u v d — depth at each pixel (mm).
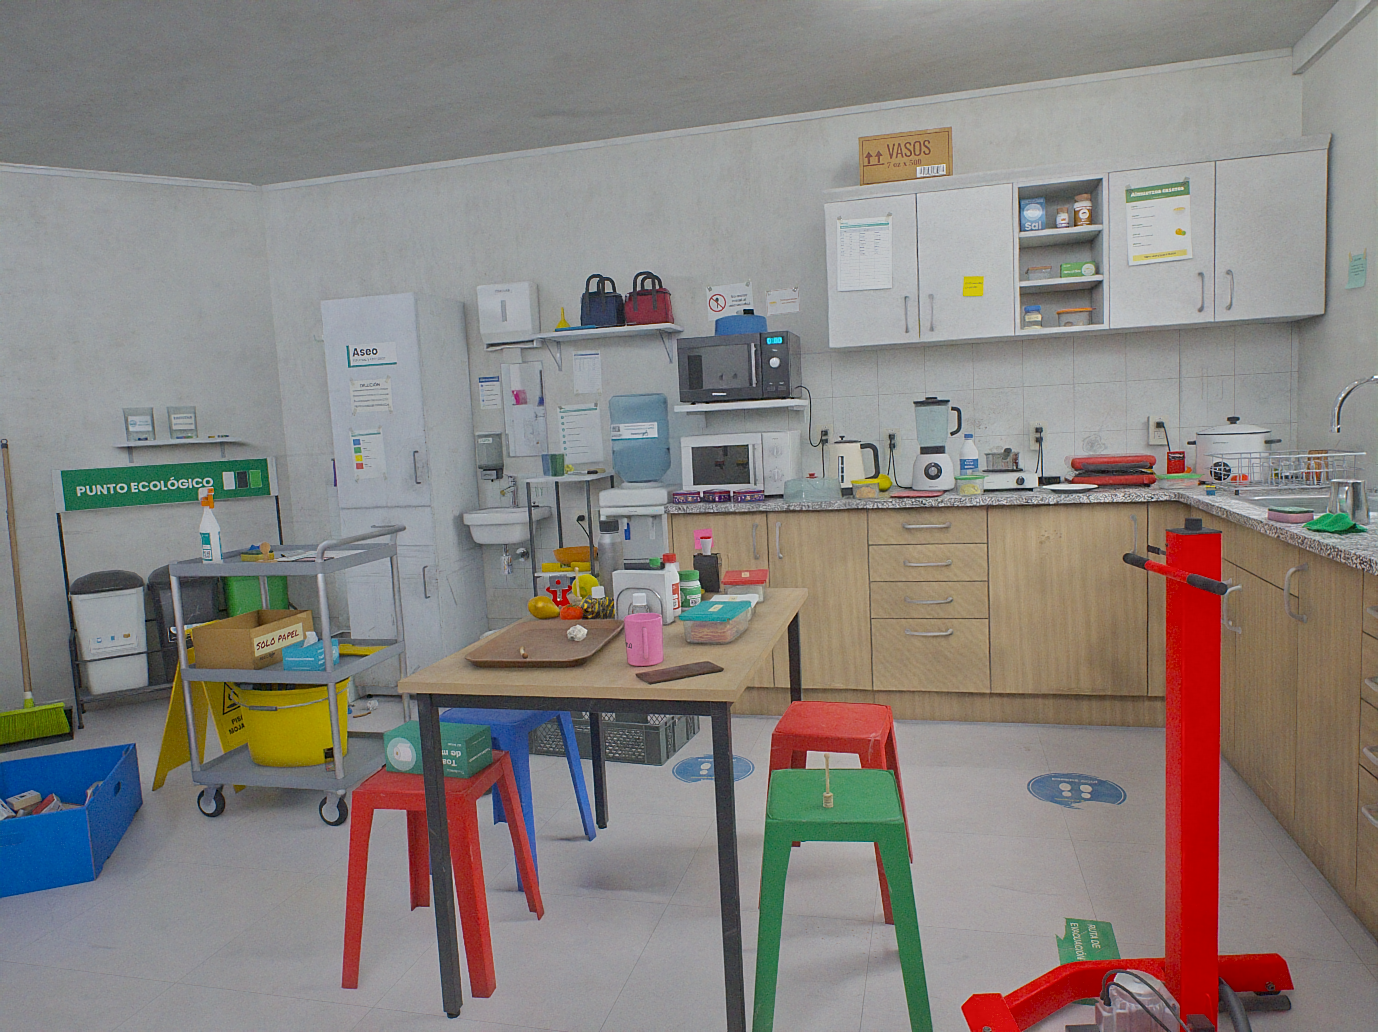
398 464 4170
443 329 4285
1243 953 2049
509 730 2495
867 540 3566
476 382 4527
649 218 4222
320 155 4245
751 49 3278
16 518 4248
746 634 2127
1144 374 3778
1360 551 1885
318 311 4699
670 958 2142
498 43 3117
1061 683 3447
